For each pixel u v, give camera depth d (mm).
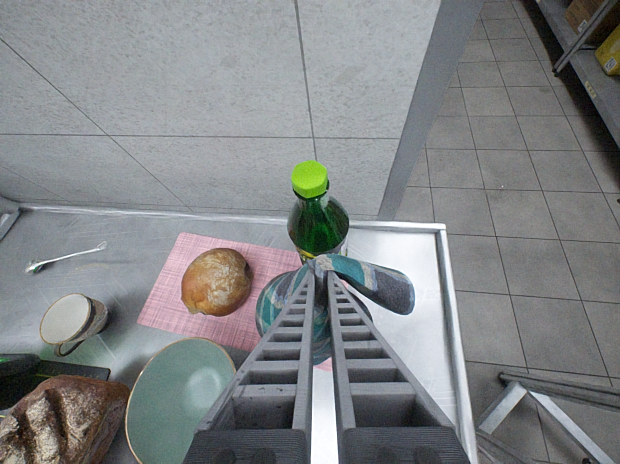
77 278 409
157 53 236
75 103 302
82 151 389
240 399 60
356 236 400
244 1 193
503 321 1091
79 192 519
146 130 332
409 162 336
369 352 78
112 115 314
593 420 921
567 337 1044
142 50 235
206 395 308
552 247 1216
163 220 446
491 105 1672
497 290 1149
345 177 382
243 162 374
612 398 580
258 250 402
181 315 366
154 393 288
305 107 275
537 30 1994
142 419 271
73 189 510
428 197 1398
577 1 1680
